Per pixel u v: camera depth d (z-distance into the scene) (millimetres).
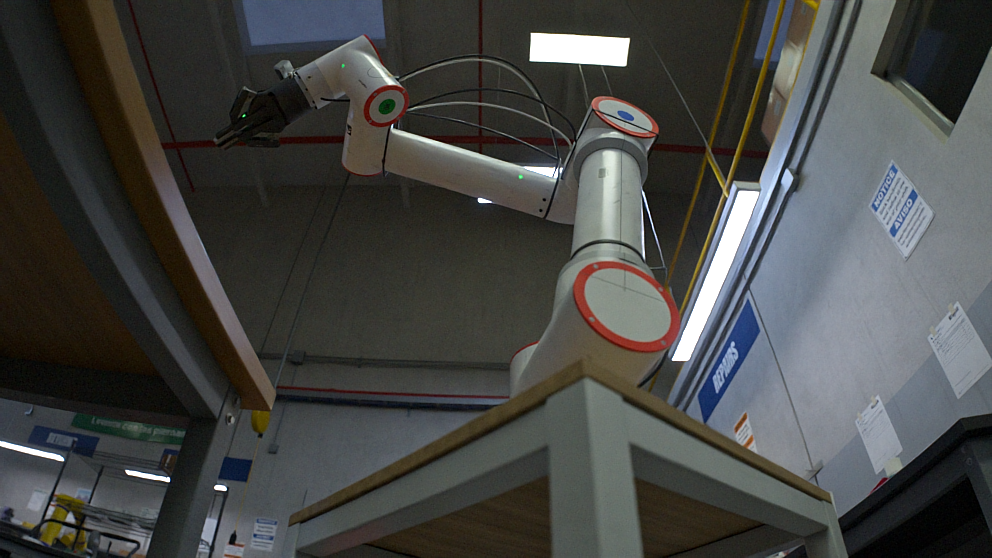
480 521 513
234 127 834
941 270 1651
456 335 6860
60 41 298
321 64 852
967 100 1473
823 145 2470
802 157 2666
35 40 273
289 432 5743
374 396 5980
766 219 3131
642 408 352
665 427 359
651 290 554
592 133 814
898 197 1901
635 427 332
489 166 918
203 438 552
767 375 3047
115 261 392
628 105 876
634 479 439
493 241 8152
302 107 859
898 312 1898
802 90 2594
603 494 271
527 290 7458
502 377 6429
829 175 2427
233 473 5312
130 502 4895
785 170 2881
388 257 7835
